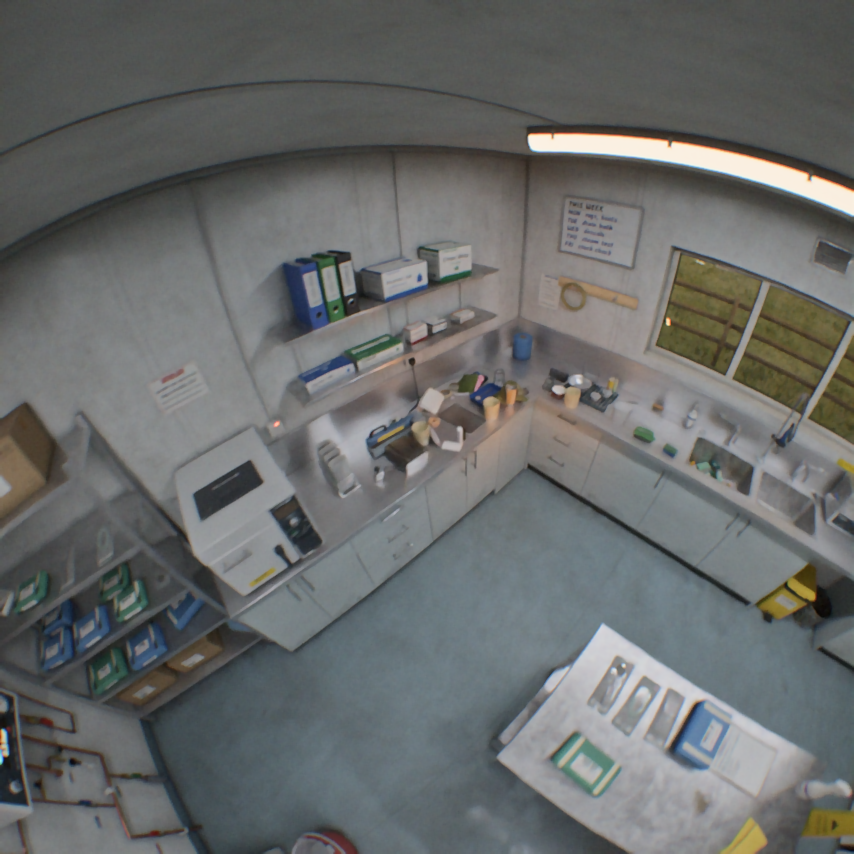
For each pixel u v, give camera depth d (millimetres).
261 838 839
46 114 117
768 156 508
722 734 717
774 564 1560
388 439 2078
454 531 2624
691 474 1833
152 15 89
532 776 780
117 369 996
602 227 2035
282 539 1336
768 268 1376
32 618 598
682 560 2230
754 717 1212
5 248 441
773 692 1292
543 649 1871
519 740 890
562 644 1885
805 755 529
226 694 1523
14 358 615
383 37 269
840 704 990
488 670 1787
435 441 2061
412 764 1332
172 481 1377
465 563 2401
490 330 2798
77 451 807
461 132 1120
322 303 1387
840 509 1277
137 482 1225
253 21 164
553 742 872
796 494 1638
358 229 1563
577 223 2150
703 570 2049
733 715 793
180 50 161
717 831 447
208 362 1316
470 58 359
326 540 1584
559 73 399
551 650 1861
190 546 1543
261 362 1524
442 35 276
